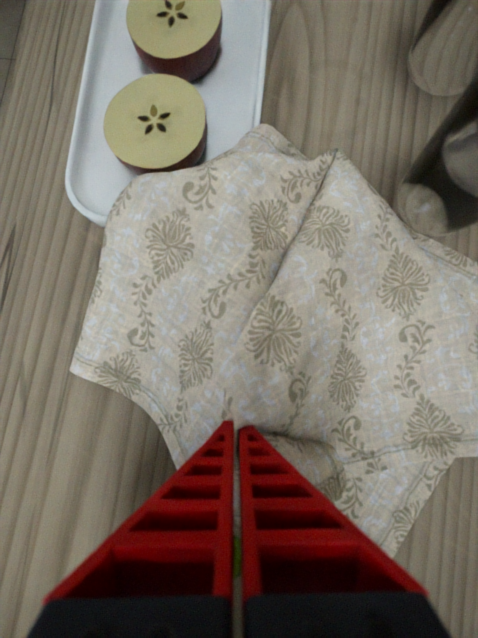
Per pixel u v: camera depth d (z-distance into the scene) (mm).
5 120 189
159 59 160
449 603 150
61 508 161
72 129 187
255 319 124
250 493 68
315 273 131
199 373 134
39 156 185
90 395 168
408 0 189
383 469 156
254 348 120
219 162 144
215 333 131
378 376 158
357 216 143
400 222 156
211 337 132
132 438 164
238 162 145
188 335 143
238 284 131
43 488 163
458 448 151
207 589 55
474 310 164
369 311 152
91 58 175
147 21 161
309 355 131
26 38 195
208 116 179
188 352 142
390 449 157
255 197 146
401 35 186
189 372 140
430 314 151
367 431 158
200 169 140
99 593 50
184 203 140
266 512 63
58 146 186
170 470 162
